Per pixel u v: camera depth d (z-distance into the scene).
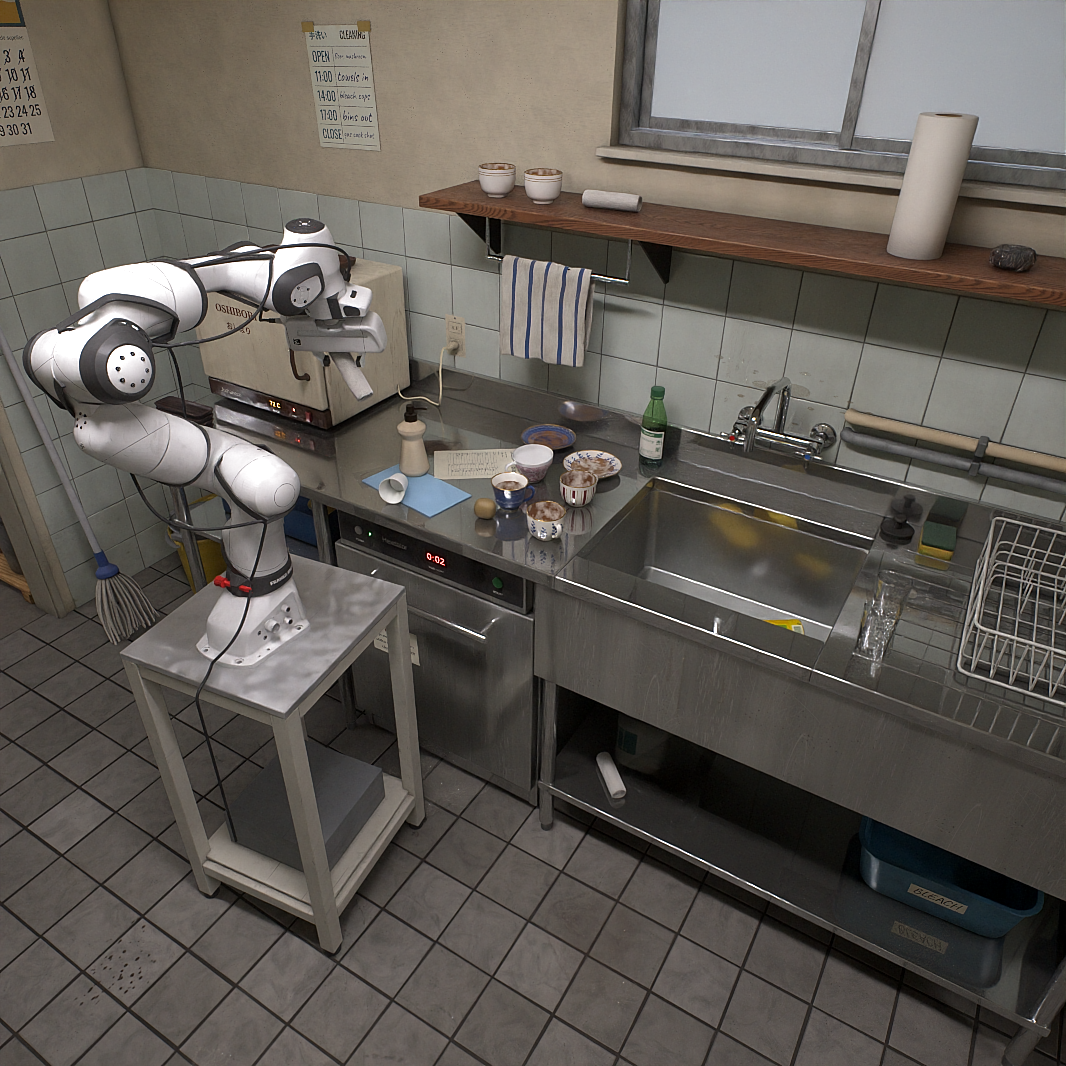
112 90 2.512
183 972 1.854
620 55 1.774
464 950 1.903
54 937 1.917
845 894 1.829
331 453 2.110
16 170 2.349
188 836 1.872
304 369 2.111
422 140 2.092
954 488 1.800
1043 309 1.561
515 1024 1.770
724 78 1.743
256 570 1.554
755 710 1.582
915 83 1.553
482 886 2.040
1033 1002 1.637
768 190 1.720
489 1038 1.746
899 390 1.765
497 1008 1.797
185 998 1.806
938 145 1.386
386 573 2.034
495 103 1.945
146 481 3.021
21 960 1.872
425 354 2.410
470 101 1.975
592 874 2.073
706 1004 1.809
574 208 1.799
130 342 1.180
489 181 1.848
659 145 1.833
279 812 1.912
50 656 2.719
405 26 1.973
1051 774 1.323
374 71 2.072
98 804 2.231
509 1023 1.771
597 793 2.051
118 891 2.018
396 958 1.886
